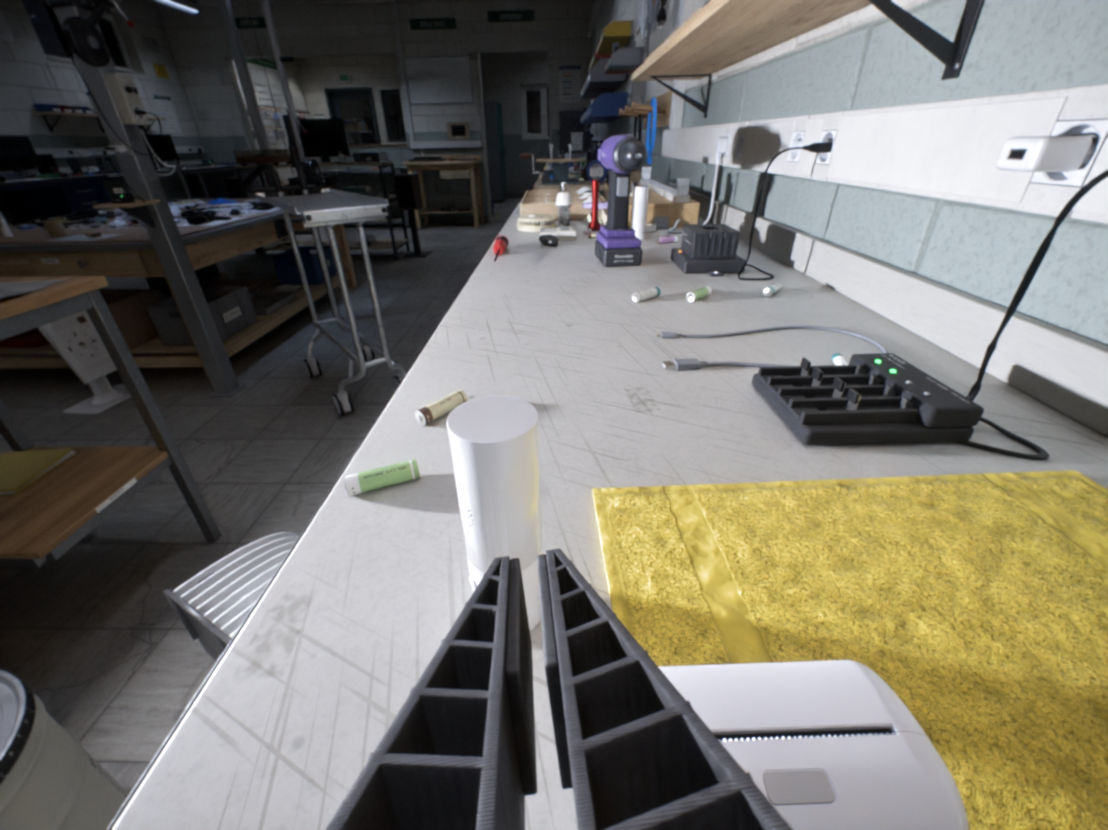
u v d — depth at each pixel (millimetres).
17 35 4527
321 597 253
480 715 58
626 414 415
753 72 1082
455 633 71
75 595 1329
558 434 389
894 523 288
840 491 314
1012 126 407
